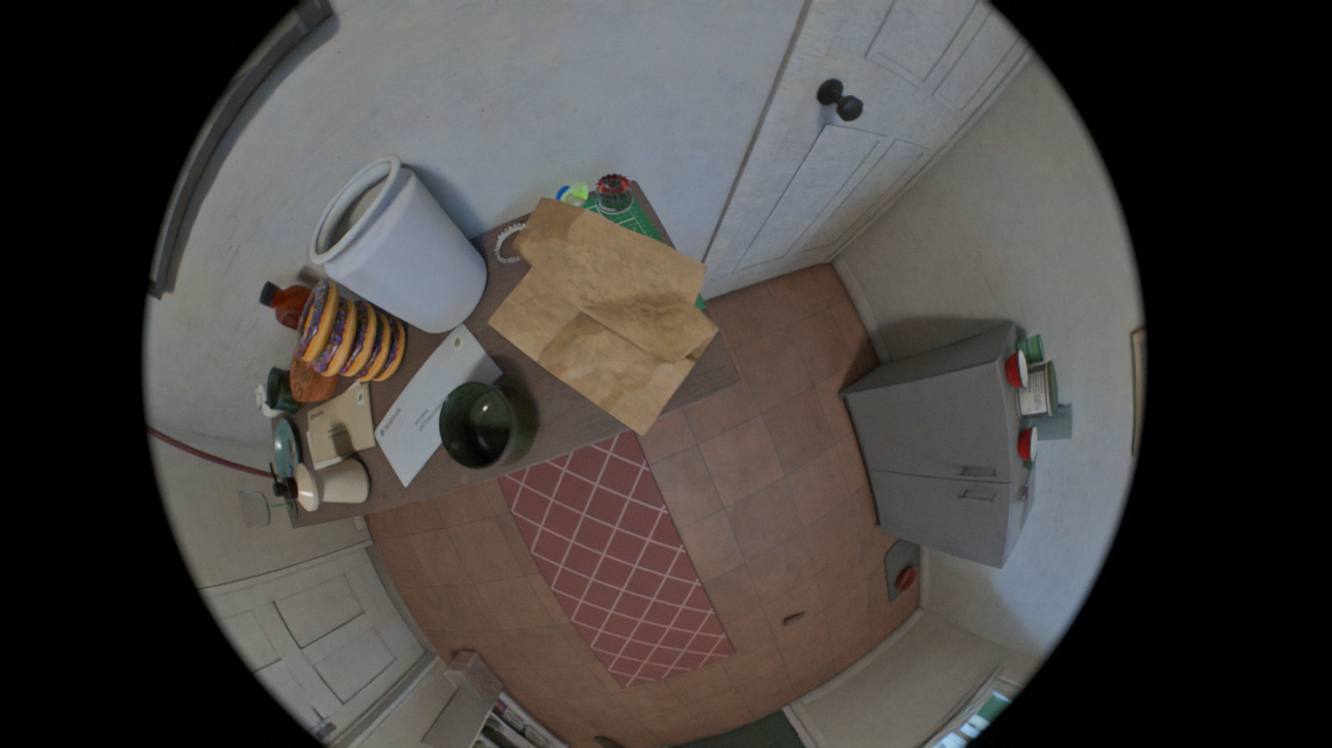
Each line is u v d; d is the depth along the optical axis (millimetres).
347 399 305
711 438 1109
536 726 630
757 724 661
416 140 188
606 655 864
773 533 1029
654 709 765
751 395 1150
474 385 254
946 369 571
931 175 540
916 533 711
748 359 1181
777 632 906
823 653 848
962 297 630
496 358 338
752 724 676
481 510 1003
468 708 499
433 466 304
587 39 163
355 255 154
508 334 340
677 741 662
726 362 348
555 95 225
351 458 279
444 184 270
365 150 153
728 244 754
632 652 874
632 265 345
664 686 820
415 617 813
